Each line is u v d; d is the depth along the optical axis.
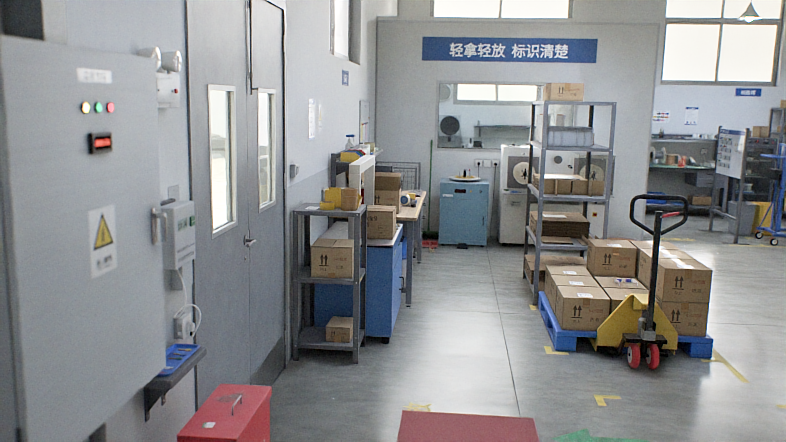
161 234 2.036
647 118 8.775
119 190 1.827
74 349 1.635
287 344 4.593
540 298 5.964
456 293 6.497
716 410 4.087
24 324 1.439
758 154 11.585
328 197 4.724
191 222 2.529
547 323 5.479
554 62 8.765
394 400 4.132
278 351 4.402
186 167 2.793
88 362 1.700
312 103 5.156
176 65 2.526
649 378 4.550
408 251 5.940
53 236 1.533
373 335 5.073
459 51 8.852
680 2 11.503
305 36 4.857
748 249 8.838
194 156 2.842
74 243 1.619
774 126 11.540
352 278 4.665
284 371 4.539
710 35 11.557
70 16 1.924
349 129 6.996
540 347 5.091
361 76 7.724
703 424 3.902
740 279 7.263
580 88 6.064
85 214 1.662
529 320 5.726
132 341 1.933
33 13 1.623
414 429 3.755
